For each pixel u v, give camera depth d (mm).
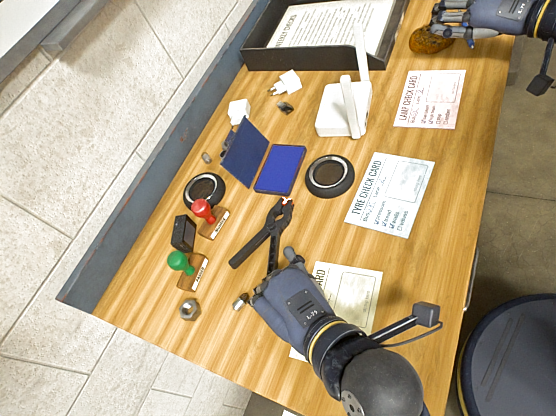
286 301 417
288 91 804
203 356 555
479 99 646
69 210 622
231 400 1262
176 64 773
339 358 349
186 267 596
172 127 765
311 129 736
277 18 976
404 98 699
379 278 532
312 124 742
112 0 623
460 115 641
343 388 322
